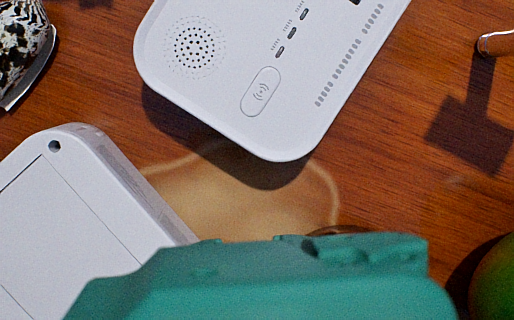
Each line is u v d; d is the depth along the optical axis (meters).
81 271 0.232
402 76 0.265
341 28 0.225
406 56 0.264
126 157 0.264
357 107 0.267
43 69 0.257
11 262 0.230
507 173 0.275
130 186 0.236
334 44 0.226
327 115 0.229
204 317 0.081
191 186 0.268
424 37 0.263
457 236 0.278
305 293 0.082
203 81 0.225
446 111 0.269
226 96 0.226
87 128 0.249
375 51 0.224
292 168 0.269
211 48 0.223
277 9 0.223
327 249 0.097
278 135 0.230
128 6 0.255
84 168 0.226
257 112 0.228
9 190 0.225
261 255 0.096
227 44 0.224
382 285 0.082
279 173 0.269
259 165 0.268
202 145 0.266
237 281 0.084
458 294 0.283
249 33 0.223
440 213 0.276
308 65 0.226
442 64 0.266
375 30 0.226
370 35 0.226
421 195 0.274
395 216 0.275
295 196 0.271
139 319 0.081
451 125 0.270
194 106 0.226
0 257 0.229
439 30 0.263
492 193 0.276
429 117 0.269
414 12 0.261
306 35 0.225
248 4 0.222
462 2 0.262
